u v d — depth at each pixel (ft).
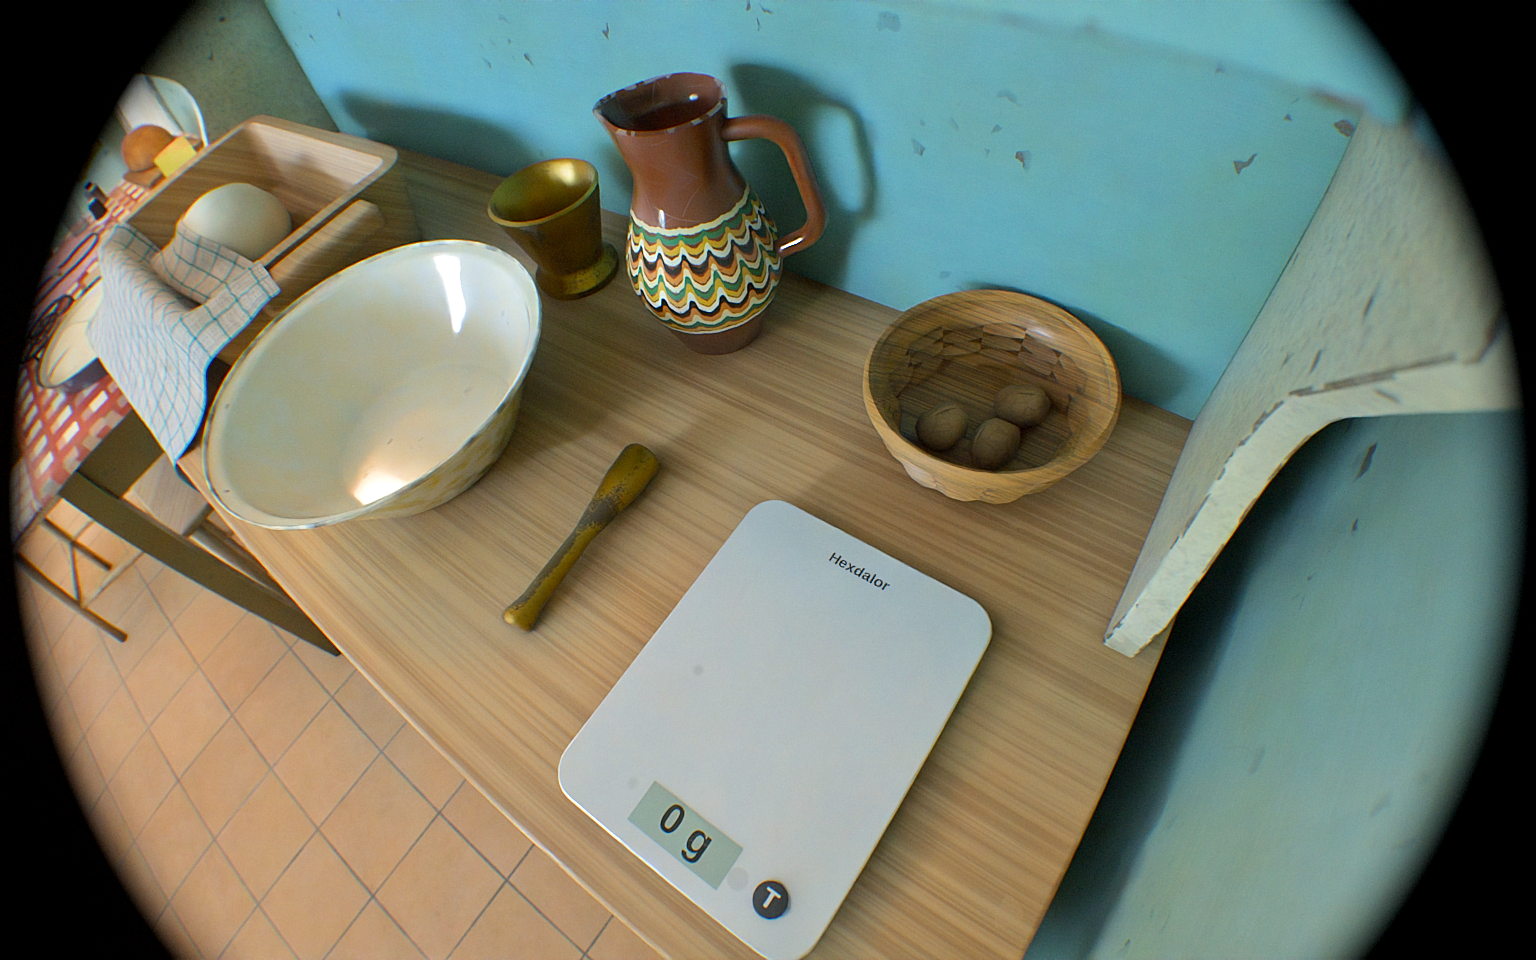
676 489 1.546
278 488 1.502
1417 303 0.397
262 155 2.504
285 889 3.788
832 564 1.325
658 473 1.578
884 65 1.242
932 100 1.243
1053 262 1.370
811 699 1.188
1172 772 1.162
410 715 1.329
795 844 1.063
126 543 5.595
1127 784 1.402
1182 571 0.999
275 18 2.423
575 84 1.789
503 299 1.700
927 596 1.263
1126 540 1.329
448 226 2.296
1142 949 0.858
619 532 1.503
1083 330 1.386
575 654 1.357
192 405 1.810
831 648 1.233
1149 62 0.961
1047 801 1.095
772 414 1.628
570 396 1.752
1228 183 1.029
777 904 1.010
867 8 1.166
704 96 1.373
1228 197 1.046
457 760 1.266
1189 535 0.965
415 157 2.644
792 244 1.514
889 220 1.545
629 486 1.481
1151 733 1.432
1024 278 1.446
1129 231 1.211
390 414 1.800
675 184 1.348
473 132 2.289
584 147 1.997
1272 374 0.821
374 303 1.779
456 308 1.799
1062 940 1.219
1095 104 1.067
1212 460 0.990
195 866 3.900
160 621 5.049
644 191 1.393
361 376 1.811
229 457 1.463
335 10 2.141
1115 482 1.403
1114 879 1.142
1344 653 0.749
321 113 2.838
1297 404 0.694
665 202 1.386
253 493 1.423
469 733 1.294
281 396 1.657
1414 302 0.404
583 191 1.895
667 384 1.729
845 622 1.257
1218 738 1.030
